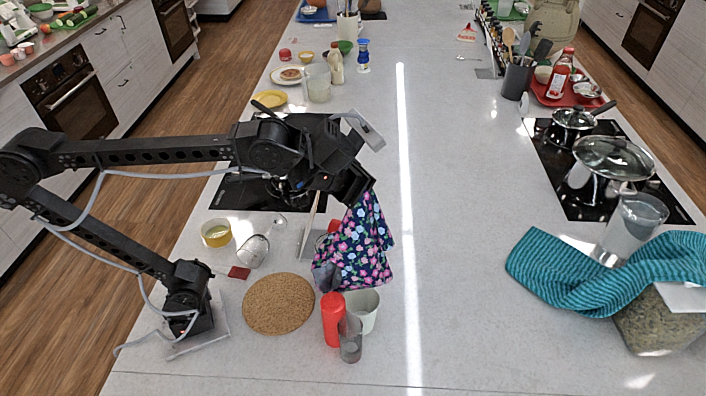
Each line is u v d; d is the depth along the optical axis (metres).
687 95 3.217
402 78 1.999
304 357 0.947
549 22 1.956
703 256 1.032
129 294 2.205
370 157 1.521
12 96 2.211
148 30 3.481
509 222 1.263
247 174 1.324
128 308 2.141
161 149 0.632
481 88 1.914
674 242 0.964
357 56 2.198
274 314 1.021
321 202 1.334
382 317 1.022
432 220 1.273
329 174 0.683
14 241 2.251
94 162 0.646
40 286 2.250
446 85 1.940
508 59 1.761
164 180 2.924
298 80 1.977
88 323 2.078
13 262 2.315
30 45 2.355
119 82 3.116
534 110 1.760
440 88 1.918
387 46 2.295
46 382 1.856
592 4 4.718
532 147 1.557
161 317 1.013
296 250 1.188
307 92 1.903
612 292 0.953
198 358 0.948
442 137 1.614
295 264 1.150
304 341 0.977
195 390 0.894
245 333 0.994
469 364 0.931
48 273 2.316
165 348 0.952
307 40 2.373
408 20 2.602
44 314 2.119
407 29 2.486
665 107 3.545
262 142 0.608
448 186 1.393
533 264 1.126
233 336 0.988
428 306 1.045
